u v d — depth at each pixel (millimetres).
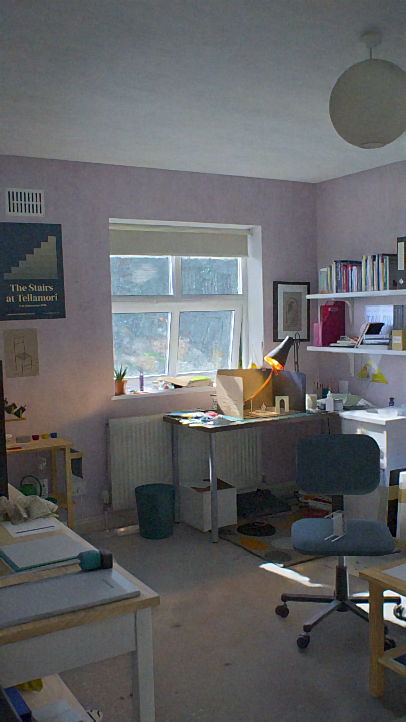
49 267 4340
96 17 2280
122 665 2801
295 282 5292
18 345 4267
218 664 2790
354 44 2573
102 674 2734
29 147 4011
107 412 4589
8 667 1508
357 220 5027
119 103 3224
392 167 4707
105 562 1802
